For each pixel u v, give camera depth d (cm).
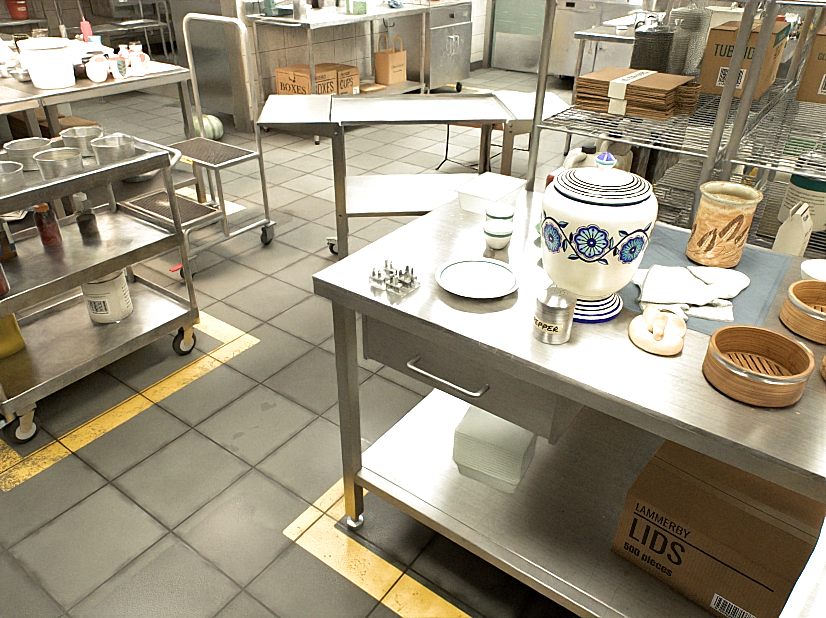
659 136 163.6
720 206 129.5
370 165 444.1
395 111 262.3
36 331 225.7
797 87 229.3
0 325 206.7
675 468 137.4
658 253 143.3
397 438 173.0
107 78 304.4
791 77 229.0
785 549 119.5
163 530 172.0
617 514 151.1
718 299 120.1
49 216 215.3
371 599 155.0
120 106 583.4
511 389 114.4
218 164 289.7
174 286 289.9
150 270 303.2
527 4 713.2
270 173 426.9
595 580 135.6
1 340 208.4
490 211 154.9
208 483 186.9
